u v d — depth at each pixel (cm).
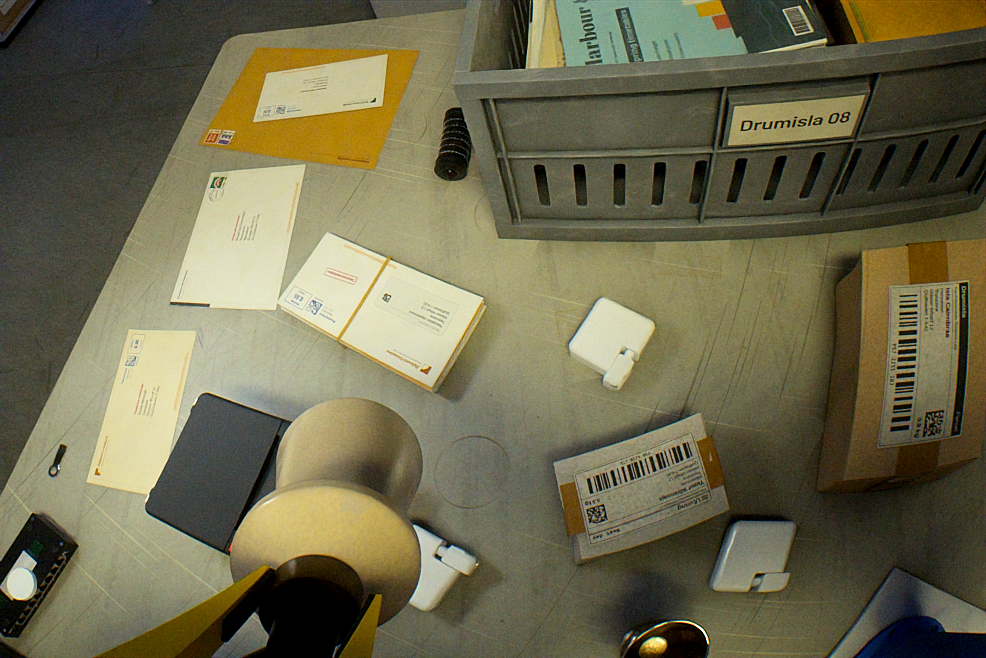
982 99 27.2
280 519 16.2
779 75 35.9
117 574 49.3
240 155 95.1
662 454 35.4
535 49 64.4
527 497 41.9
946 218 34.3
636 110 45.6
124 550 51.6
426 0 194.1
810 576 20.0
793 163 41.6
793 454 30.8
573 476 38.0
